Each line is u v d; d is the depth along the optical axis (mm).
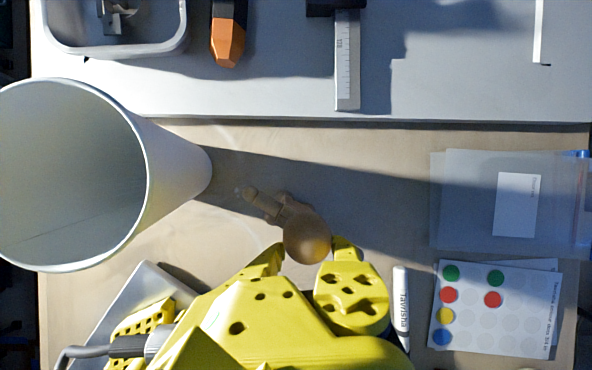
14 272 1021
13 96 96
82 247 115
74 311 227
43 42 198
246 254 228
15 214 109
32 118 110
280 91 203
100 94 93
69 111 118
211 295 77
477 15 207
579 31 205
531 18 208
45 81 93
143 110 202
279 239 227
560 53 206
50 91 101
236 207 225
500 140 227
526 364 237
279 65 202
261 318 52
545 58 206
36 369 1040
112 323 214
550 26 204
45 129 118
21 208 112
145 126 110
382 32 206
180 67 201
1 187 107
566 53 206
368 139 225
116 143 164
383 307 53
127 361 198
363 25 206
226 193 225
